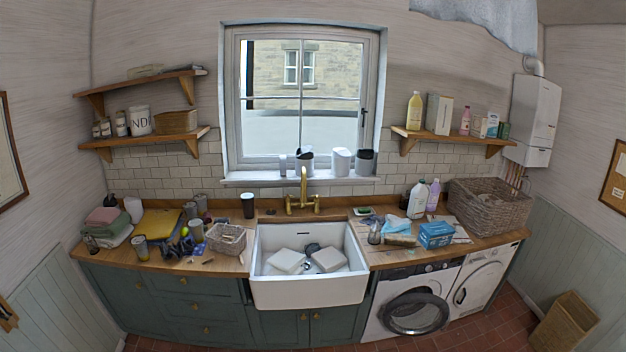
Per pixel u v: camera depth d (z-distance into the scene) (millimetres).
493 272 1416
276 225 1514
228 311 1203
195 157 1378
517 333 1389
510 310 1647
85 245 998
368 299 1284
